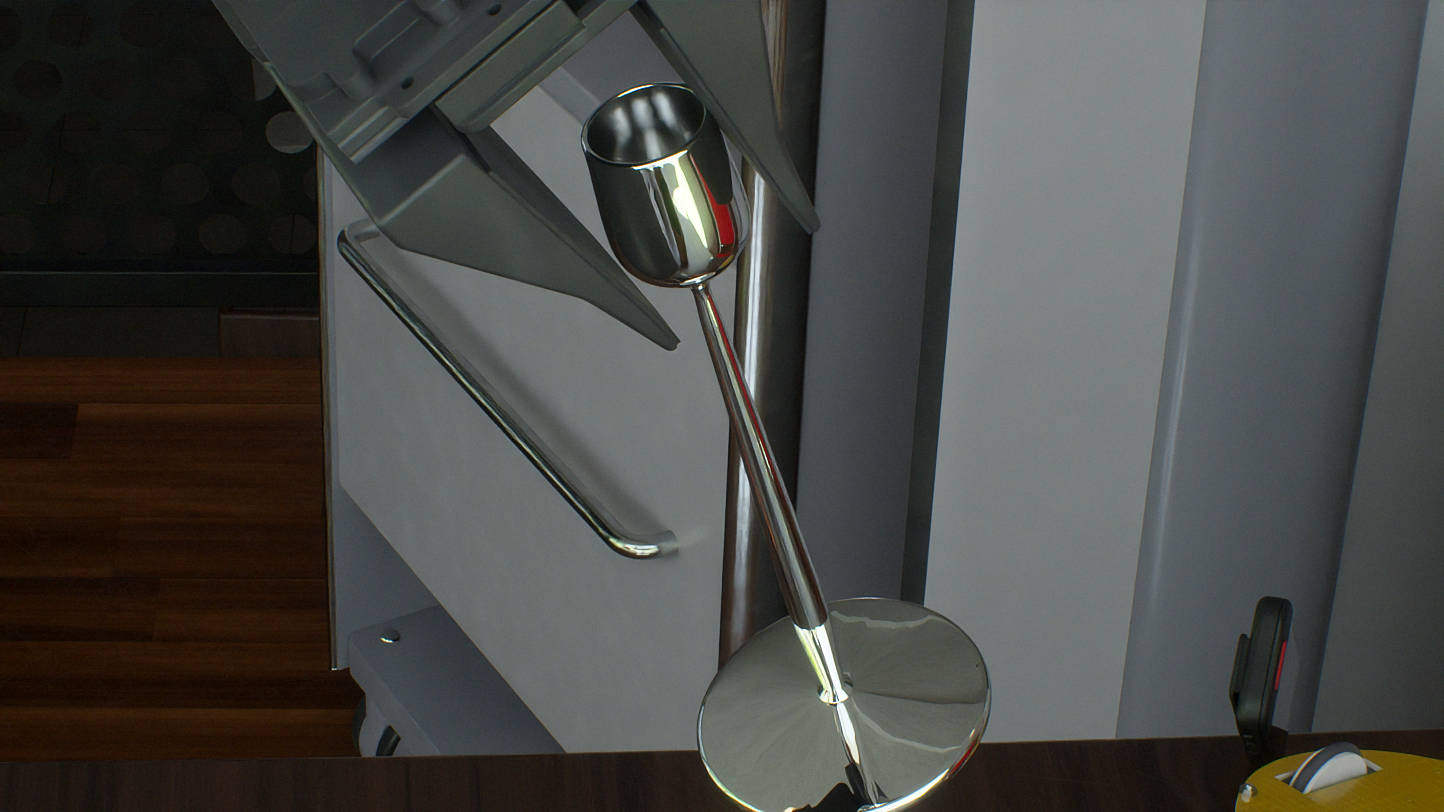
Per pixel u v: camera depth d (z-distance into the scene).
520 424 1.752
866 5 1.501
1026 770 1.063
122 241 2.385
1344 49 1.486
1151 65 1.458
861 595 1.685
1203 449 1.575
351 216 1.925
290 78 0.659
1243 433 1.579
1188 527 1.598
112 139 2.341
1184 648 1.638
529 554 1.839
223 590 2.323
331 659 2.117
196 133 9.209
